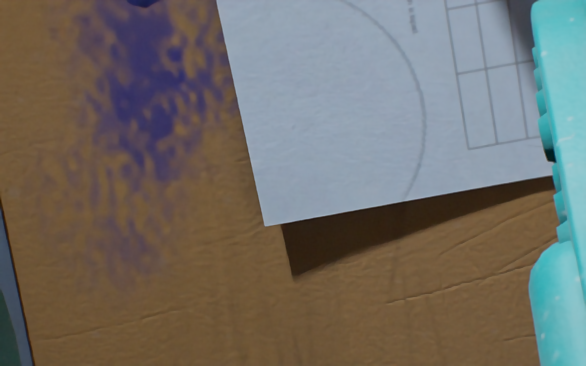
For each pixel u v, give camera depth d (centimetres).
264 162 38.3
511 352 40.5
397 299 40.0
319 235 39.3
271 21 36.9
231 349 40.6
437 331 40.3
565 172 9.1
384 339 40.4
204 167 38.6
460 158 38.4
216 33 37.3
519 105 37.9
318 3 36.8
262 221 39.2
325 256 39.5
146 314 40.2
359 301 40.0
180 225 39.2
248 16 36.9
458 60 37.4
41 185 38.8
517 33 37.2
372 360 40.7
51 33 37.3
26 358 40.7
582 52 9.7
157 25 37.2
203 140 38.3
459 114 37.9
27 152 38.5
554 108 9.4
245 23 36.9
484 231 39.2
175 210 39.1
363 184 38.6
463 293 39.9
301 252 39.5
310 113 37.8
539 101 9.9
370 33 37.1
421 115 37.9
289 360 40.7
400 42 37.2
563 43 9.8
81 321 40.3
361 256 39.5
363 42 37.2
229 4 36.8
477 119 38.0
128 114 38.0
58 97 37.9
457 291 39.9
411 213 39.0
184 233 39.3
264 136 38.0
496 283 39.8
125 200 39.0
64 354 40.7
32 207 39.1
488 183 38.6
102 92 37.9
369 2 36.8
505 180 38.6
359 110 37.8
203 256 39.5
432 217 39.1
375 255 39.5
